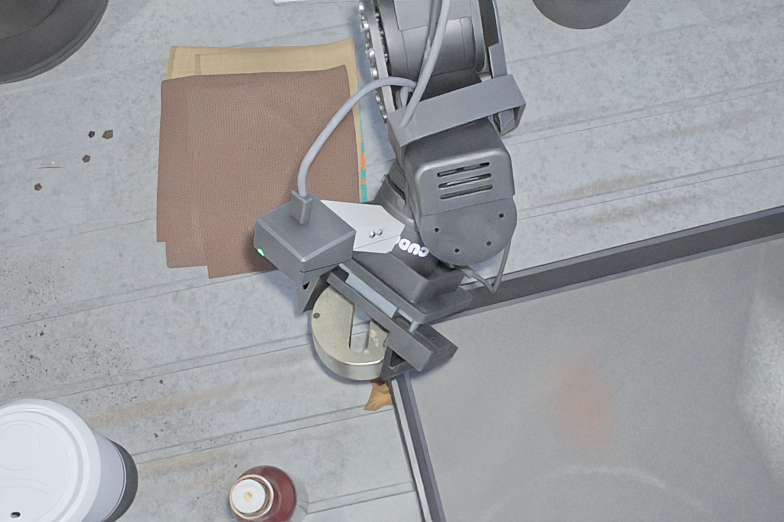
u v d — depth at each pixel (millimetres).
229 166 880
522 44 924
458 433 840
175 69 914
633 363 851
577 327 859
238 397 853
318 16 933
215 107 893
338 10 934
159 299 873
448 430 840
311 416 850
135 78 921
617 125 905
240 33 930
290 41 932
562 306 863
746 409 841
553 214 886
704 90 911
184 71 912
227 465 840
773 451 833
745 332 856
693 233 829
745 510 822
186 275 878
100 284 877
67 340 866
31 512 665
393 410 849
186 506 833
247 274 881
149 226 889
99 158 904
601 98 911
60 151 906
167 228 880
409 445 793
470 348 856
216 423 848
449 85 639
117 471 762
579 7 877
